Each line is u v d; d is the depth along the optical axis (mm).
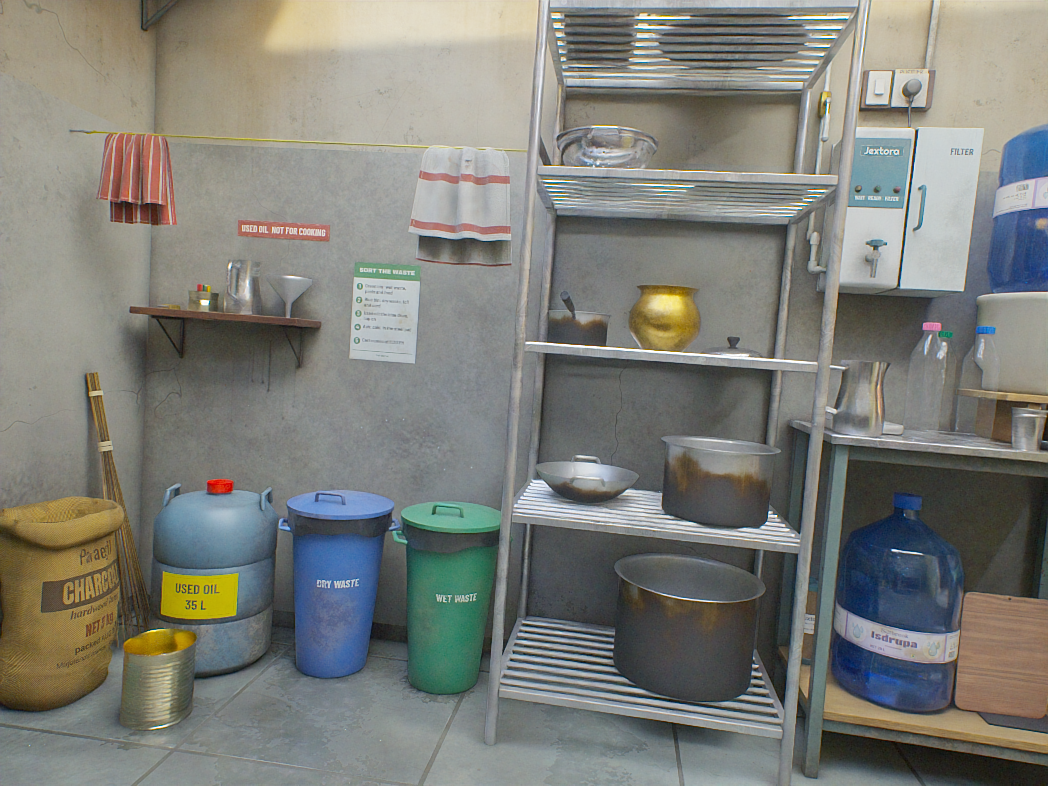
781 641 2015
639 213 2024
